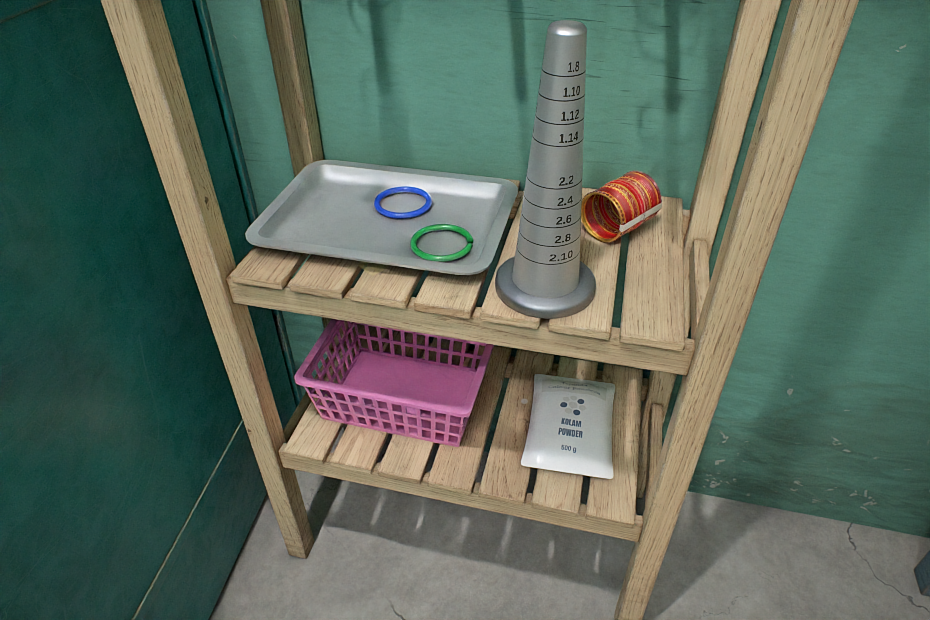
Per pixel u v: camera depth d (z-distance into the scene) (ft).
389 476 3.022
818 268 2.921
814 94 1.562
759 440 3.659
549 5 2.511
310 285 2.392
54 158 2.106
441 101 2.863
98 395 2.422
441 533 3.864
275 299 2.503
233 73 3.027
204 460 3.246
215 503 3.401
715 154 2.588
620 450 3.102
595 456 2.994
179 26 2.707
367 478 3.119
